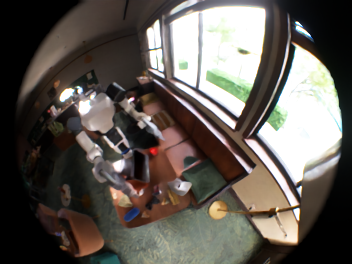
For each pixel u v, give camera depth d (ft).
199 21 1.620
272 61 0.776
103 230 2.209
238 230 2.346
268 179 1.704
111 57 6.989
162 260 1.581
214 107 3.183
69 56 3.081
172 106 4.957
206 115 3.491
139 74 10.587
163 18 2.338
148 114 5.585
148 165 2.563
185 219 3.189
